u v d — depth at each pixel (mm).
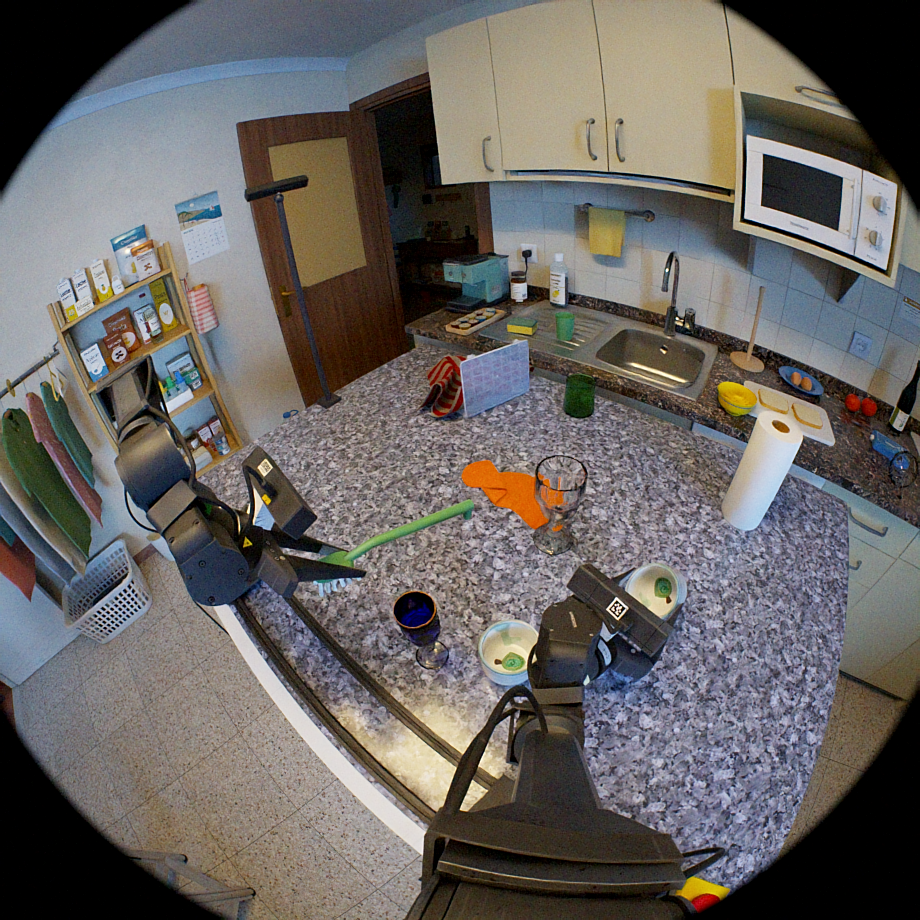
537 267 1651
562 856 71
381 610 611
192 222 1400
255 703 1192
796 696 355
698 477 764
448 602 615
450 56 919
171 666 1279
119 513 1599
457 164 1235
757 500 581
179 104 997
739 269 1045
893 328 667
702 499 714
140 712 1064
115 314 1245
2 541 803
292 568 352
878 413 810
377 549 715
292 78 1327
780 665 407
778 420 541
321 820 838
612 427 933
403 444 959
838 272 757
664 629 314
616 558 641
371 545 483
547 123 929
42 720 836
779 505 659
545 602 595
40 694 950
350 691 498
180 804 776
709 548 619
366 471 893
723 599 532
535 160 1046
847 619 760
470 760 127
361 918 536
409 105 2924
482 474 836
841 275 753
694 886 170
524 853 74
